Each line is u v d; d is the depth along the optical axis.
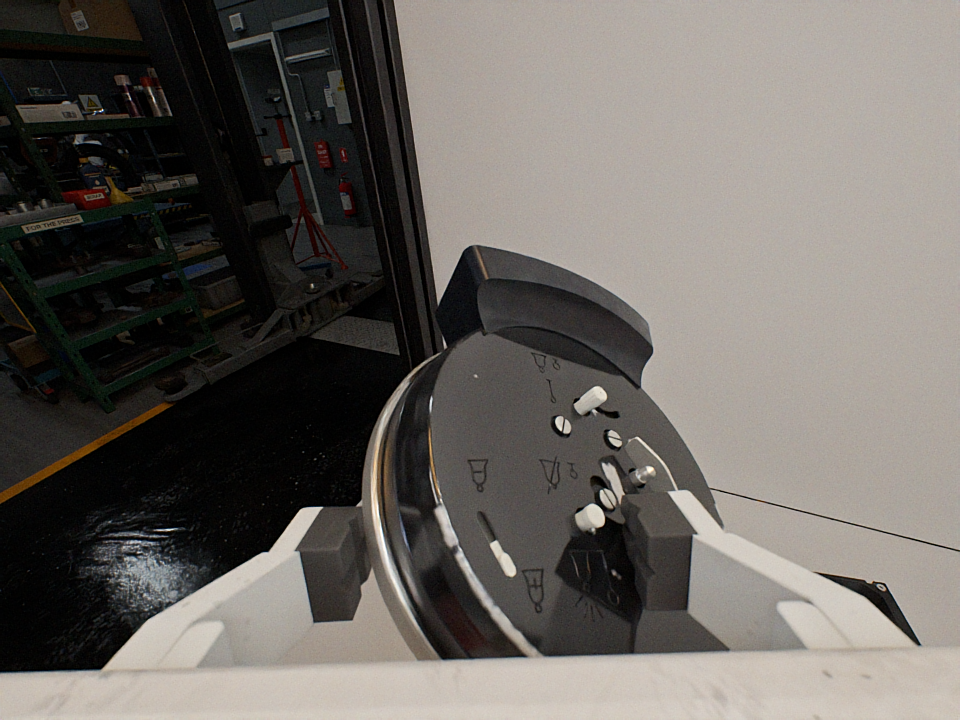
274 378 2.178
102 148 3.874
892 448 0.351
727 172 0.308
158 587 1.203
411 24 0.353
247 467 1.608
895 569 0.358
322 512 0.095
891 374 0.325
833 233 0.299
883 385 0.331
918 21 0.237
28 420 2.032
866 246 0.294
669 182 0.327
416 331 0.469
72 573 1.268
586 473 0.103
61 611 1.165
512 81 0.341
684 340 0.383
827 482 0.389
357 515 0.093
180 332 2.485
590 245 0.378
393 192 0.394
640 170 0.332
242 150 2.499
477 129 0.372
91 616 1.145
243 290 2.684
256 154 2.416
